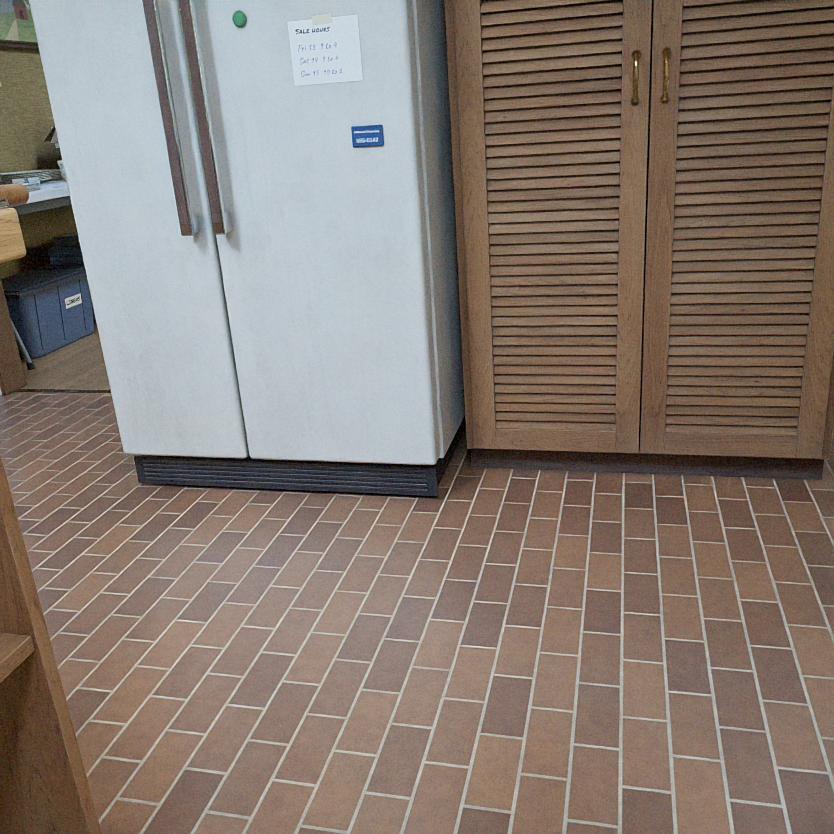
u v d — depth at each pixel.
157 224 2.034
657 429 2.111
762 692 1.404
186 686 1.523
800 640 1.527
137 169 1.994
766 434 2.054
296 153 1.890
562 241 2.001
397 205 1.878
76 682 1.556
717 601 1.660
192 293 2.080
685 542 1.884
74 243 4.339
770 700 1.384
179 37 1.859
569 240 1.996
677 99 1.829
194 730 1.411
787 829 1.144
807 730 1.315
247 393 2.147
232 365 2.136
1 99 4.227
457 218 2.055
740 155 1.852
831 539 1.853
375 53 1.772
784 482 2.132
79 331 4.109
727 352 2.004
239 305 2.061
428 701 1.439
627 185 1.918
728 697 1.398
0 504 0.783
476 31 1.875
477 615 1.671
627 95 1.850
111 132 1.976
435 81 1.989
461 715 1.401
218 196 1.918
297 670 1.544
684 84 1.828
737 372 2.017
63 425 2.926
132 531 2.122
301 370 2.086
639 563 1.813
